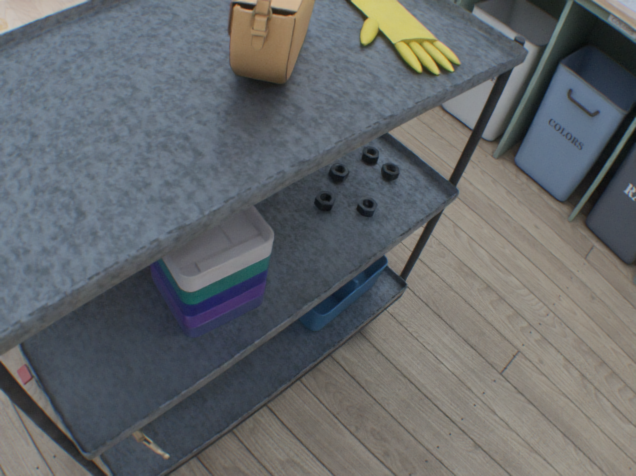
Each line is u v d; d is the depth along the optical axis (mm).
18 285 390
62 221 442
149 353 758
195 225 447
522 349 1546
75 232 438
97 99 559
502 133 2244
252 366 1167
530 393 1444
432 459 1270
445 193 1106
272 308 853
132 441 989
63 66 593
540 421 1384
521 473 1265
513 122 1984
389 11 786
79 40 636
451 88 658
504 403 1411
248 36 530
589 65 2027
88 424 659
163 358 758
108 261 427
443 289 1647
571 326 1638
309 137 574
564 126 1841
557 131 1879
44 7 747
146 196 480
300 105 609
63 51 615
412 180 1112
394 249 1717
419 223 1003
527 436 1347
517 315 1630
